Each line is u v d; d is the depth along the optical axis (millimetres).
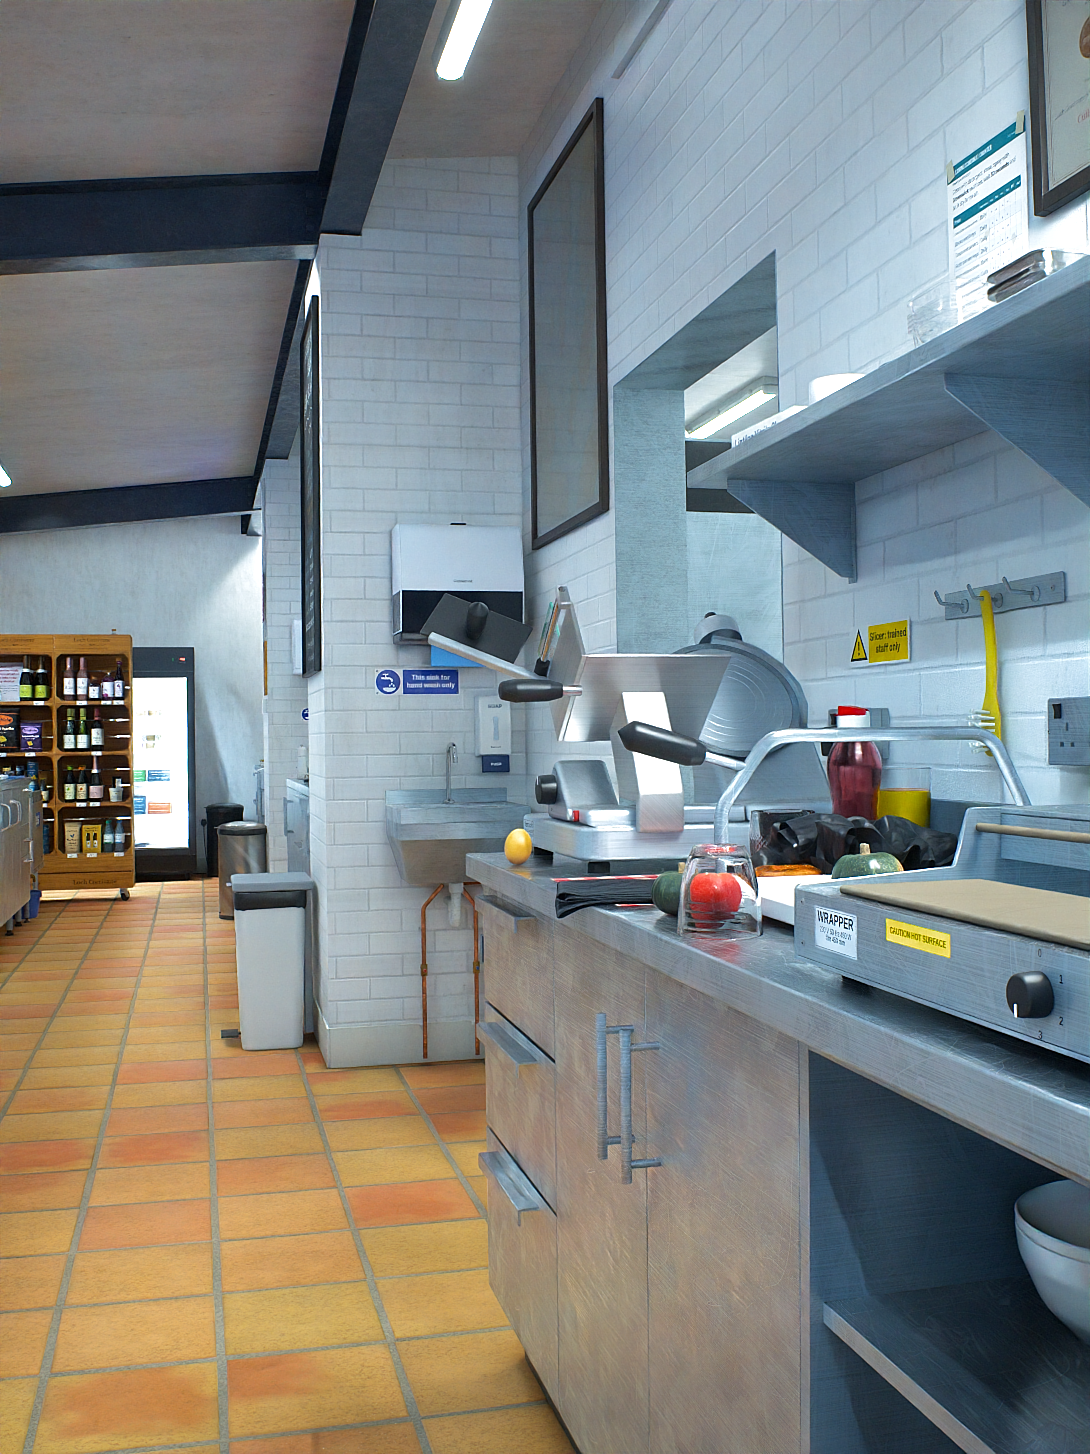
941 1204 1168
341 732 4682
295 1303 2693
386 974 4710
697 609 4097
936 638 2135
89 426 8086
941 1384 986
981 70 1976
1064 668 1816
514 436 4834
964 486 2049
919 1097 902
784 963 1221
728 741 2242
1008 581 1941
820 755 2542
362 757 4698
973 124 2001
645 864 2186
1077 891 1233
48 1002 5874
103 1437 2156
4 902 7289
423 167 4766
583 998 1811
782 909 1427
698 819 2081
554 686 2037
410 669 4736
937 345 1595
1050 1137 760
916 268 2174
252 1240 3041
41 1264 2893
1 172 4423
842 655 2451
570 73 4159
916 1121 1163
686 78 3176
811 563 2570
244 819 11675
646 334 3490
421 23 3303
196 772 11585
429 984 4744
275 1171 3536
